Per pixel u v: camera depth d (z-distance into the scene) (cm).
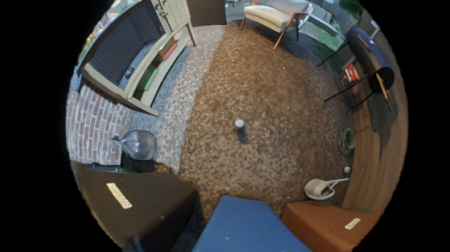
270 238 23.0
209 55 107.3
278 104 91.9
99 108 36.8
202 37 119.1
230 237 23.1
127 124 82.3
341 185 69.1
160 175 60.4
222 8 95.5
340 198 64.1
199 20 118.1
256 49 110.4
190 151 81.4
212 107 90.7
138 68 46.8
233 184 75.4
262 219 39.9
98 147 35.9
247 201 64.9
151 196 31.1
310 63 108.7
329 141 83.2
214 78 98.3
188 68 102.6
